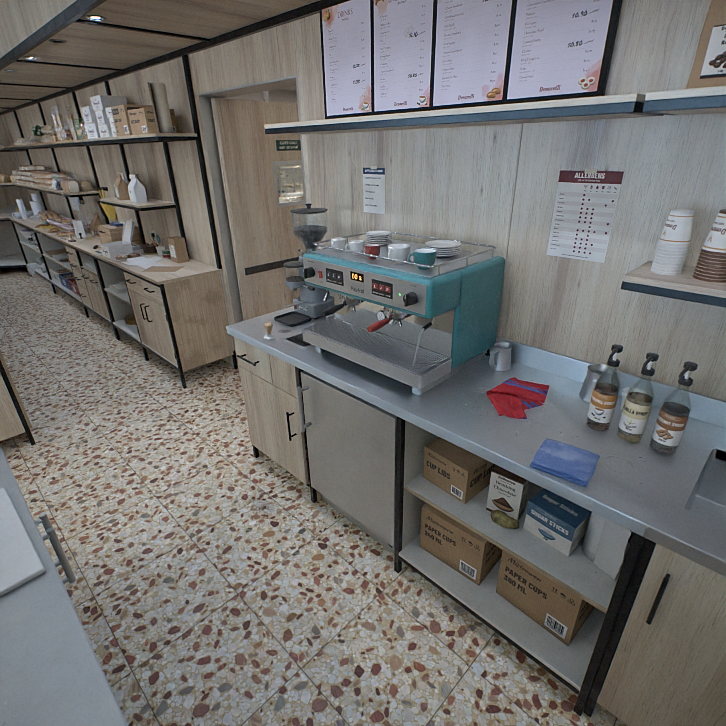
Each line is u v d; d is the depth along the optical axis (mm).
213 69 2808
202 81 2935
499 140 1695
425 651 1722
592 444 1404
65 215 6379
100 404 3460
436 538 1904
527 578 1640
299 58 2271
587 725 1493
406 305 1515
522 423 1517
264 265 3704
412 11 1745
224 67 2724
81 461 2824
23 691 789
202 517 2373
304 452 2315
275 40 2349
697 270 1265
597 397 1423
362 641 1762
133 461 2814
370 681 1629
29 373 3973
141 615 1878
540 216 1680
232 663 1695
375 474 1916
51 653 848
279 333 2300
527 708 1542
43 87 4509
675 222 1261
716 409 1467
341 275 1756
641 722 1343
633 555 1182
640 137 1386
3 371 2749
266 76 2487
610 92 1402
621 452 1365
